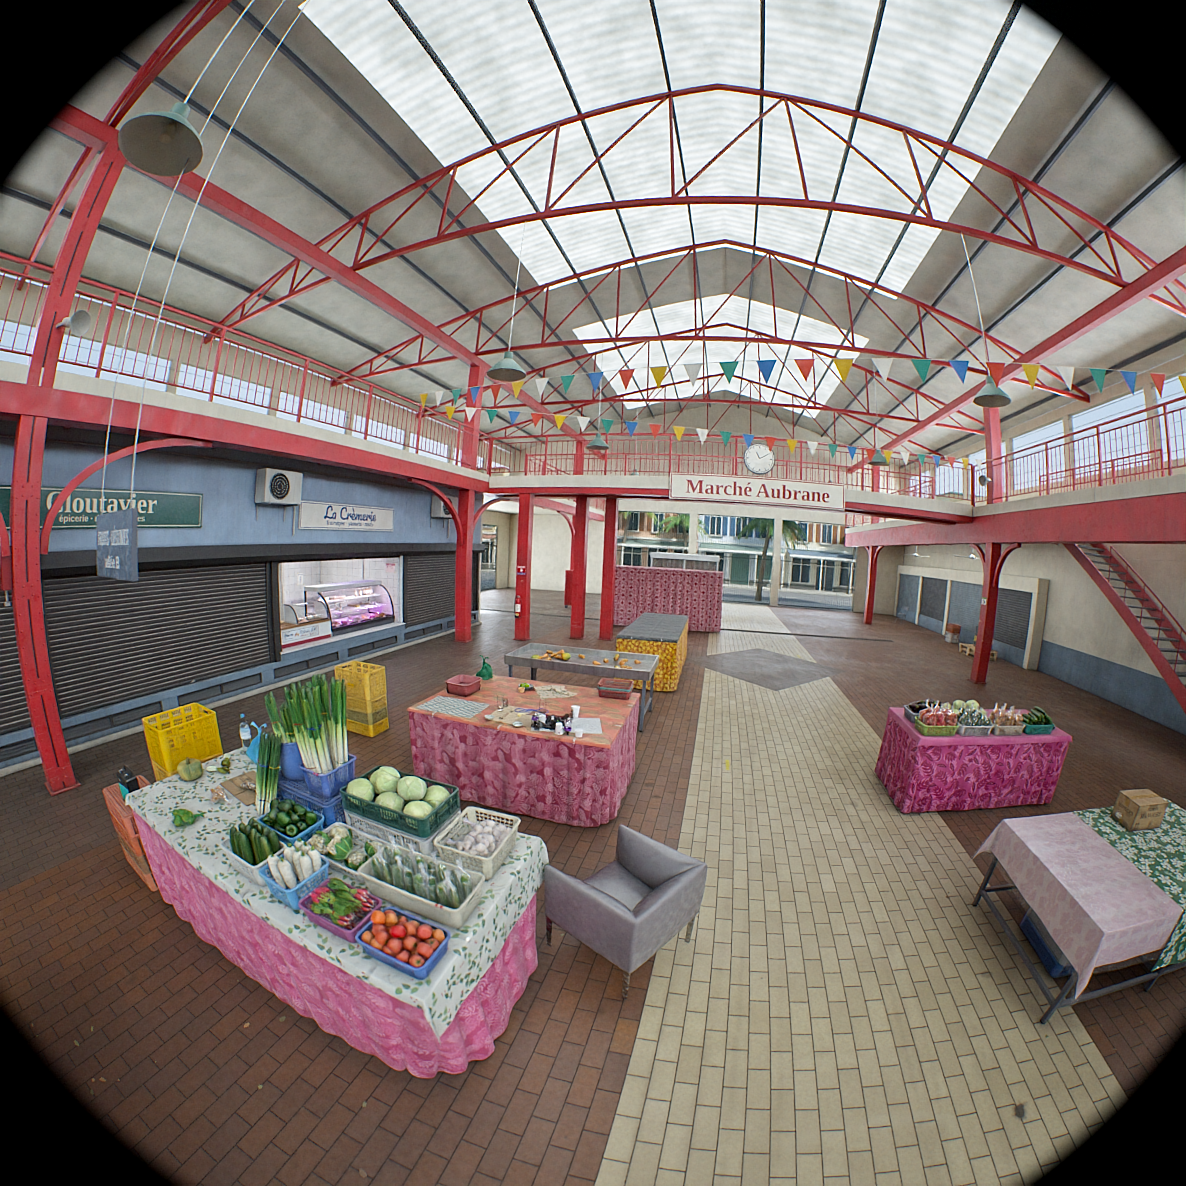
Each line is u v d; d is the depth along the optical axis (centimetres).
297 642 739.9
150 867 192.5
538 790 398.2
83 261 191.1
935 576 1615.7
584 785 387.5
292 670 709.2
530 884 223.2
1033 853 183.6
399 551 976.7
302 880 161.2
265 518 626.8
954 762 366.2
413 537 1054.0
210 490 512.9
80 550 311.8
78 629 326.3
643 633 853.3
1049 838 191.2
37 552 224.0
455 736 414.7
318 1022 143.4
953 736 369.6
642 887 251.2
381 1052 133.4
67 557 295.1
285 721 220.7
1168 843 133.3
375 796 238.3
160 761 244.5
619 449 2380.0
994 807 353.2
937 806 371.7
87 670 337.4
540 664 658.0
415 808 212.6
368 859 189.6
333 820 215.4
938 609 1585.7
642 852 263.3
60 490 283.0
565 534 2495.1
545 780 395.9
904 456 789.3
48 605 284.7
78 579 324.7
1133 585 569.9
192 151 109.5
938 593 1593.4
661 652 816.6
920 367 376.4
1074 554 689.2
